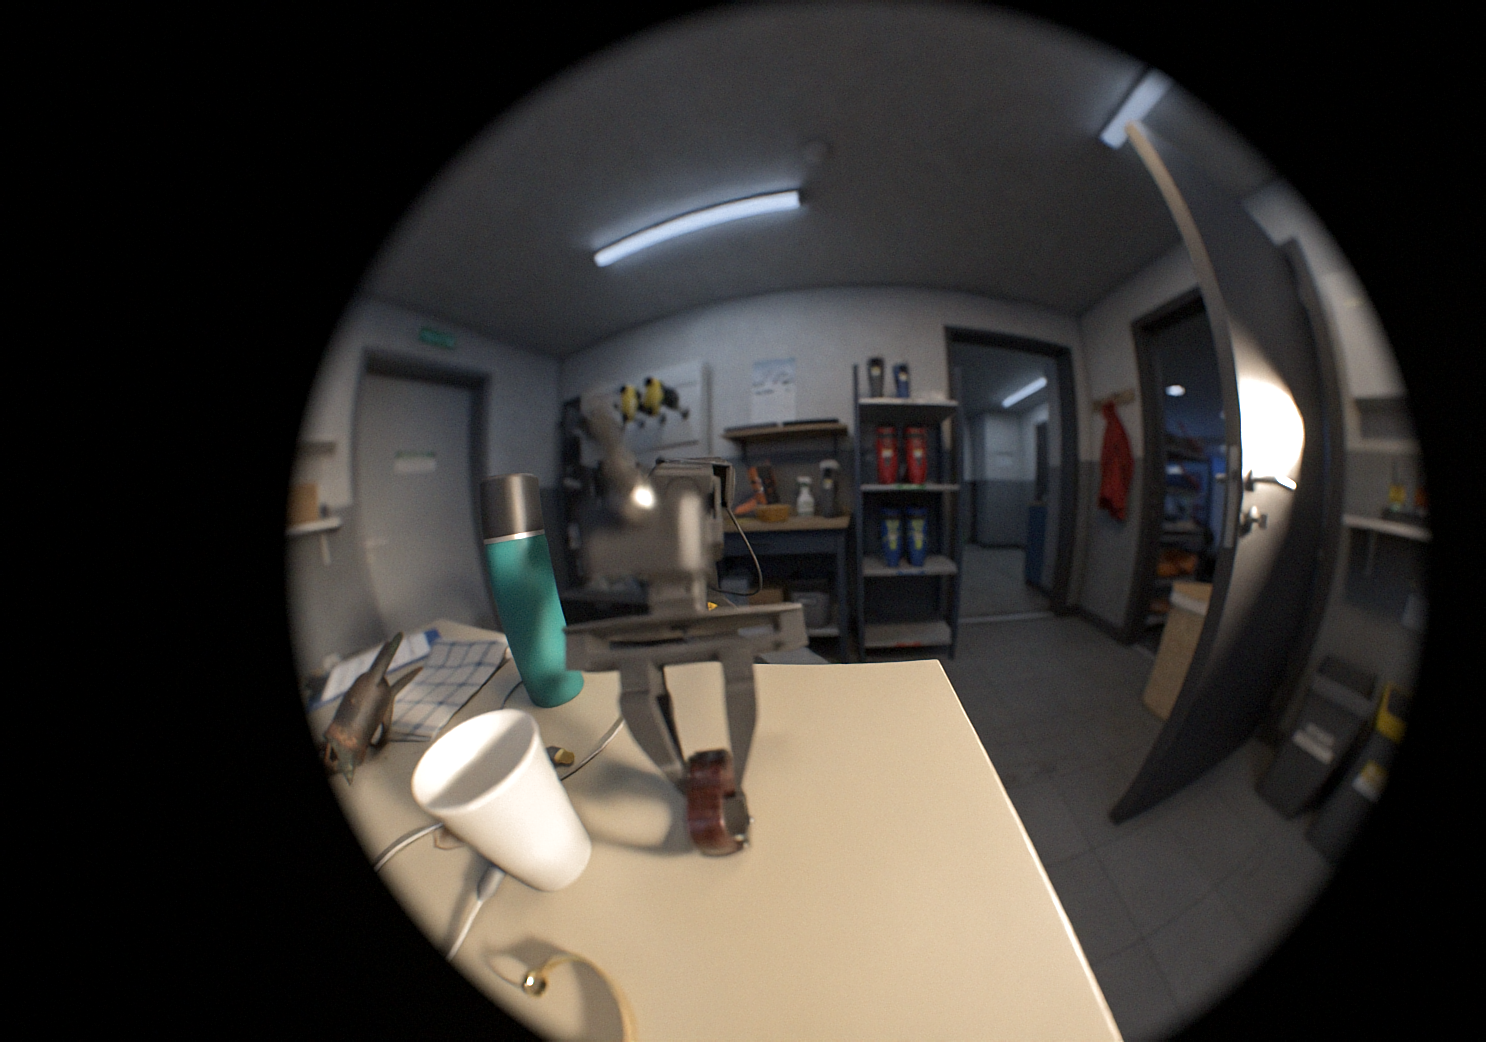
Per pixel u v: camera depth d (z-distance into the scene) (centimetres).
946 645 179.7
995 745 96.2
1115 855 41.7
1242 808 30.4
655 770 16.9
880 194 80.3
